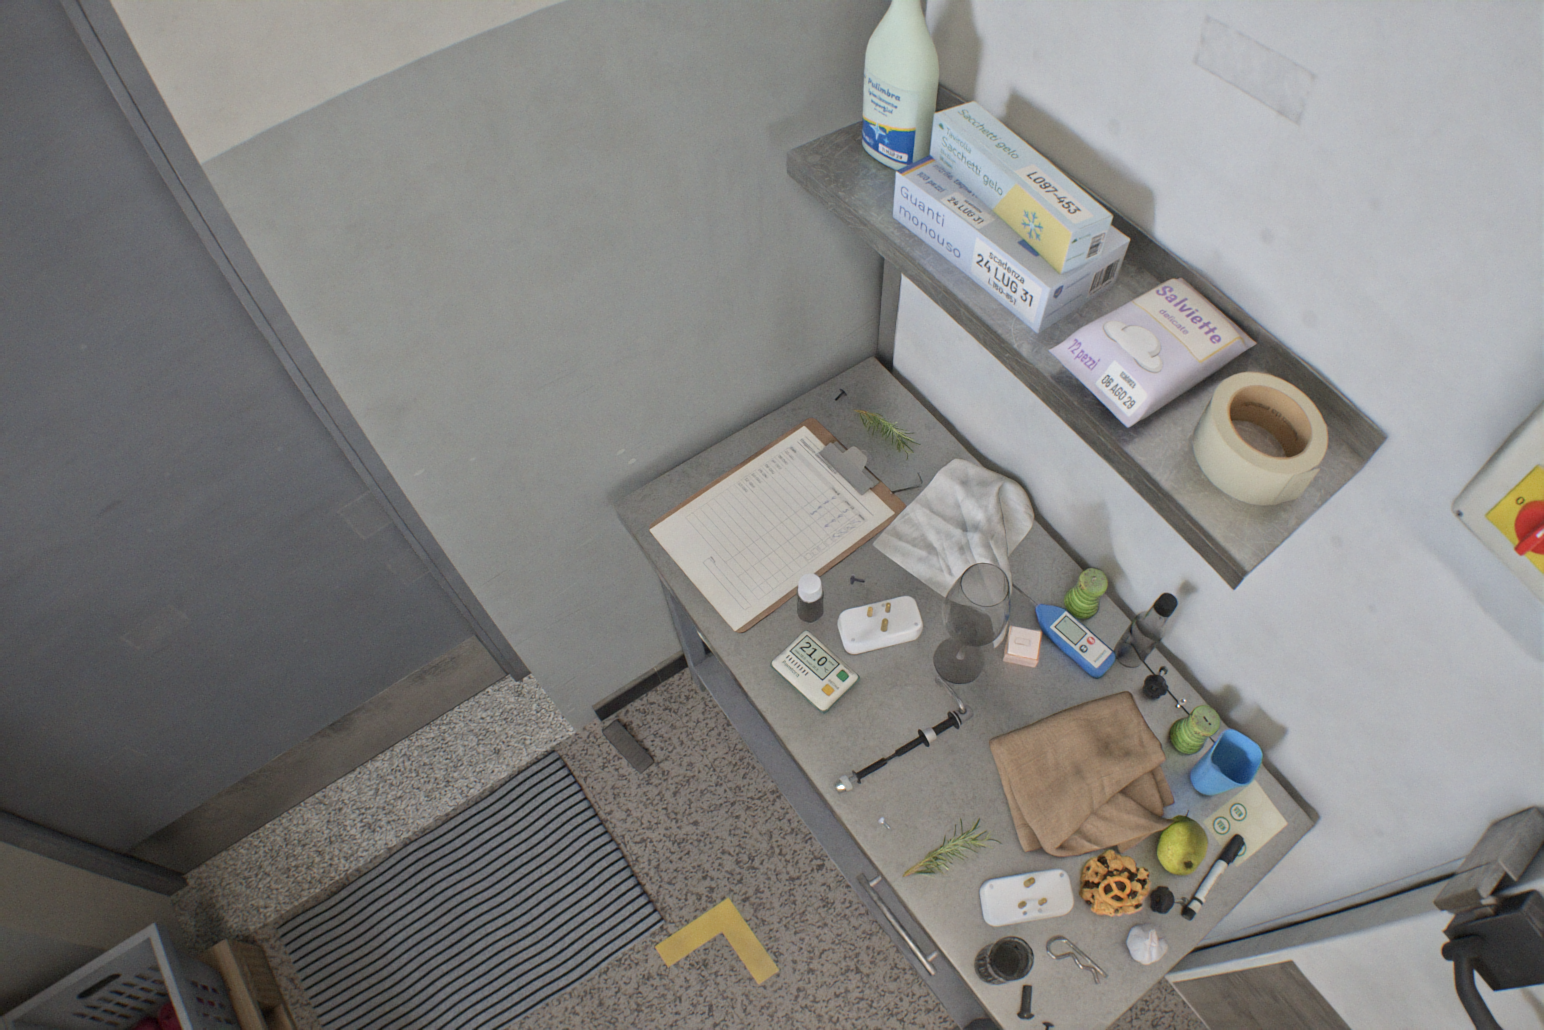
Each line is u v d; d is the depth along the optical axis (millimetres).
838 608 1265
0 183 689
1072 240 774
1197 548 759
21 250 748
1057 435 1211
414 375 985
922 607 1265
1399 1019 988
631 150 947
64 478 958
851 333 1477
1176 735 1138
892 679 1209
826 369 1510
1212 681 1180
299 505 1263
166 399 992
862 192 963
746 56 941
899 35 847
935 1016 1623
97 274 826
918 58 856
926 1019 1620
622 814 1844
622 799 1861
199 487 1116
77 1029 1336
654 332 1189
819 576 1289
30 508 948
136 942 1307
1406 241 629
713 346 1287
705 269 1160
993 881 1033
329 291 836
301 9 622
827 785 1135
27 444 893
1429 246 613
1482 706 775
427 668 1777
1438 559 752
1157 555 1151
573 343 1111
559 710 1817
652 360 1228
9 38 608
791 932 1716
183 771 1496
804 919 1729
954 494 1354
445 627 1719
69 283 810
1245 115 698
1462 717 806
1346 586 877
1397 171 604
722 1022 1622
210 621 1297
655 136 952
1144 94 778
